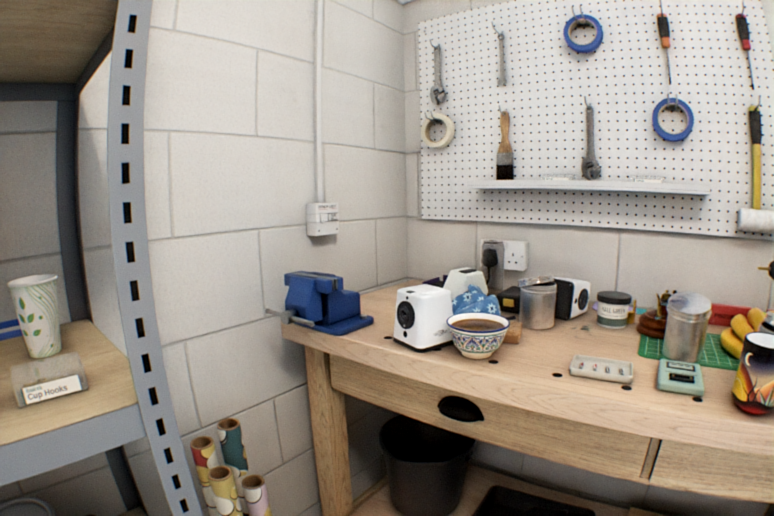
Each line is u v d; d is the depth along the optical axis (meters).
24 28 0.307
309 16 0.977
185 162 0.770
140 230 0.345
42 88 0.500
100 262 0.645
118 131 0.313
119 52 0.297
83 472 0.606
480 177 1.214
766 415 0.398
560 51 0.992
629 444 0.561
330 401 1.002
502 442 0.711
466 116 1.209
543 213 1.110
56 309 0.455
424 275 1.424
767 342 0.437
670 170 0.874
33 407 0.305
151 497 0.730
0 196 0.475
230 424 0.817
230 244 0.883
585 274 1.081
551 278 0.865
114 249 0.325
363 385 0.914
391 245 1.378
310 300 0.837
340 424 1.040
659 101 0.857
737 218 0.772
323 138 1.080
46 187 0.545
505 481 1.232
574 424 0.620
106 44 0.410
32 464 0.254
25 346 0.461
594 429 0.598
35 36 0.338
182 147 0.759
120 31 0.293
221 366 0.885
